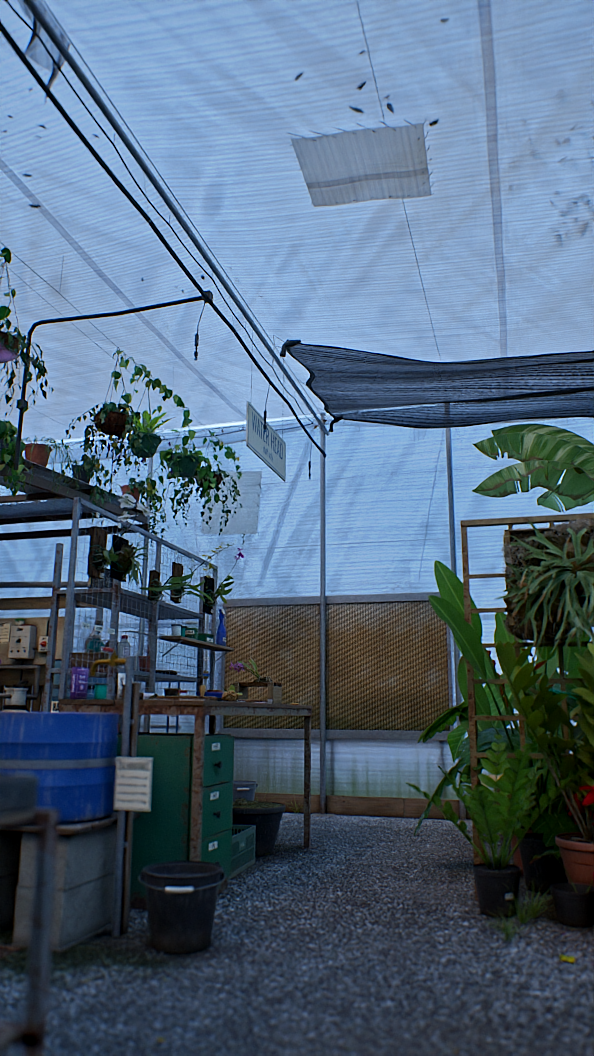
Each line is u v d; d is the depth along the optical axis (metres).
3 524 7.569
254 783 6.140
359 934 2.831
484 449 4.967
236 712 3.575
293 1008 2.095
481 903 3.102
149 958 2.513
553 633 3.346
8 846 2.867
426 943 2.717
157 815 3.205
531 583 3.340
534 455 4.864
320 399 6.382
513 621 3.426
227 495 6.443
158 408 5.605
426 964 2.487
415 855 4.446
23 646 7.054
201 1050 1.828
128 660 2.990
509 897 3.059
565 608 3.324
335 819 5.950
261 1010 2.086
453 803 5.993
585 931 2.851
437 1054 1.814
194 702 3.210
